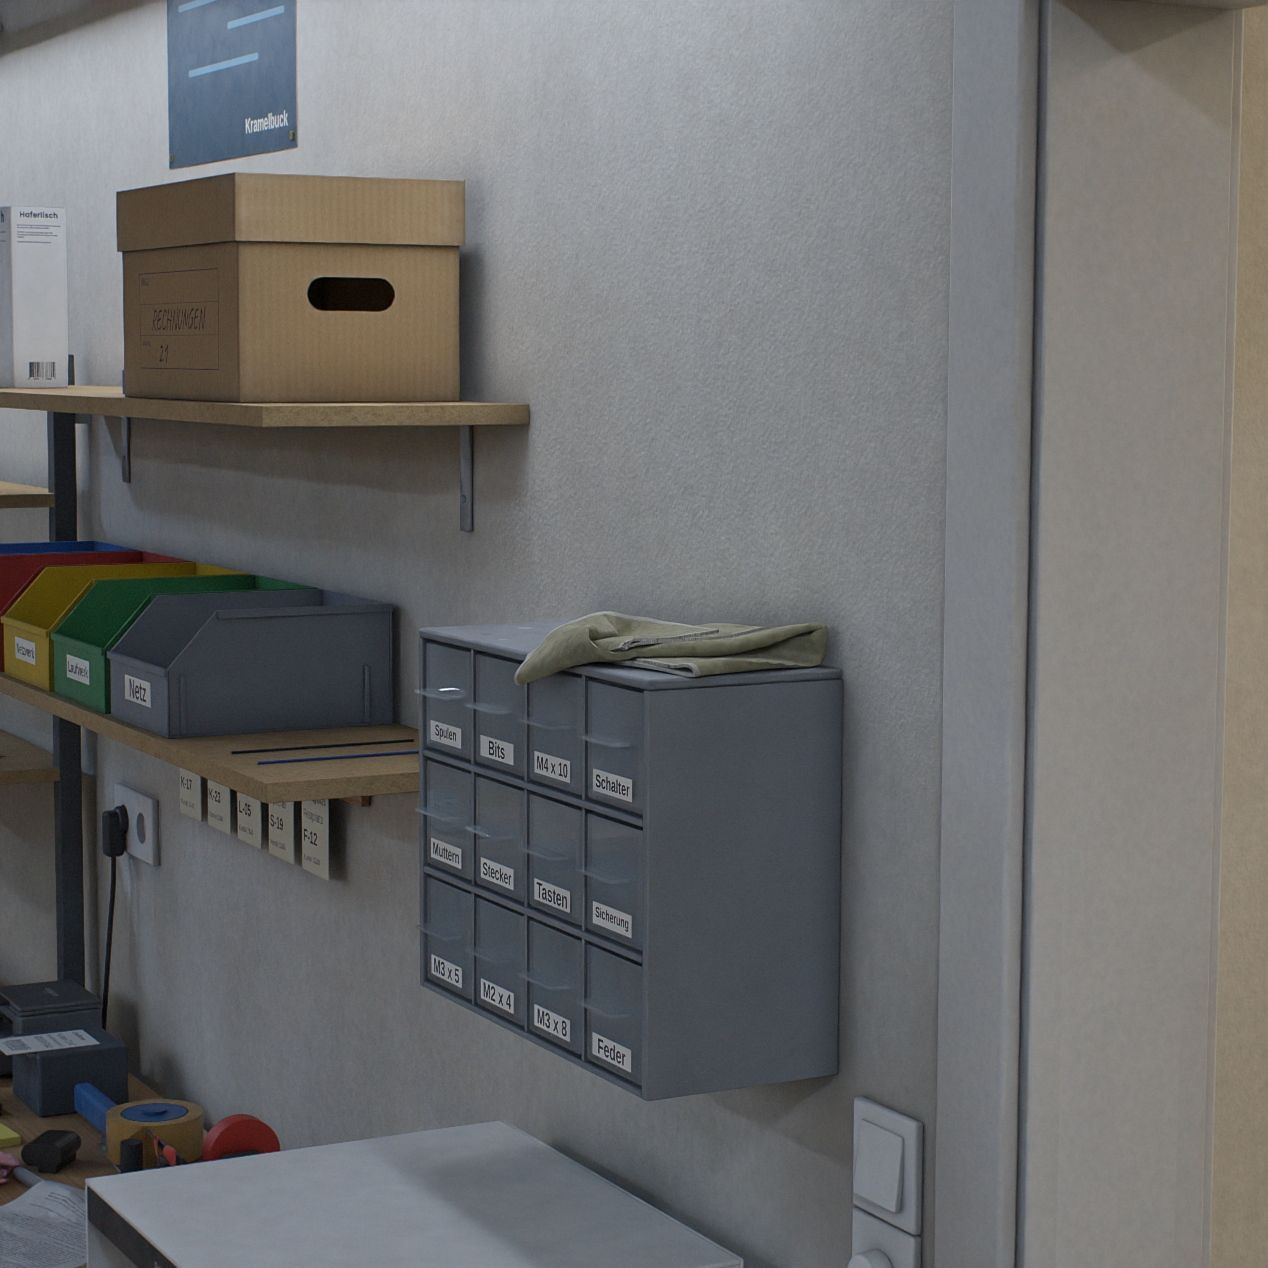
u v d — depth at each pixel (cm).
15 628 303.9
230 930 317.1
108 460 350.5
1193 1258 187.2
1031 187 173.4
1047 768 177.3
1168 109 176.9
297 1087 299.9
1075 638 177.4
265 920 306.5
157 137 327.3
